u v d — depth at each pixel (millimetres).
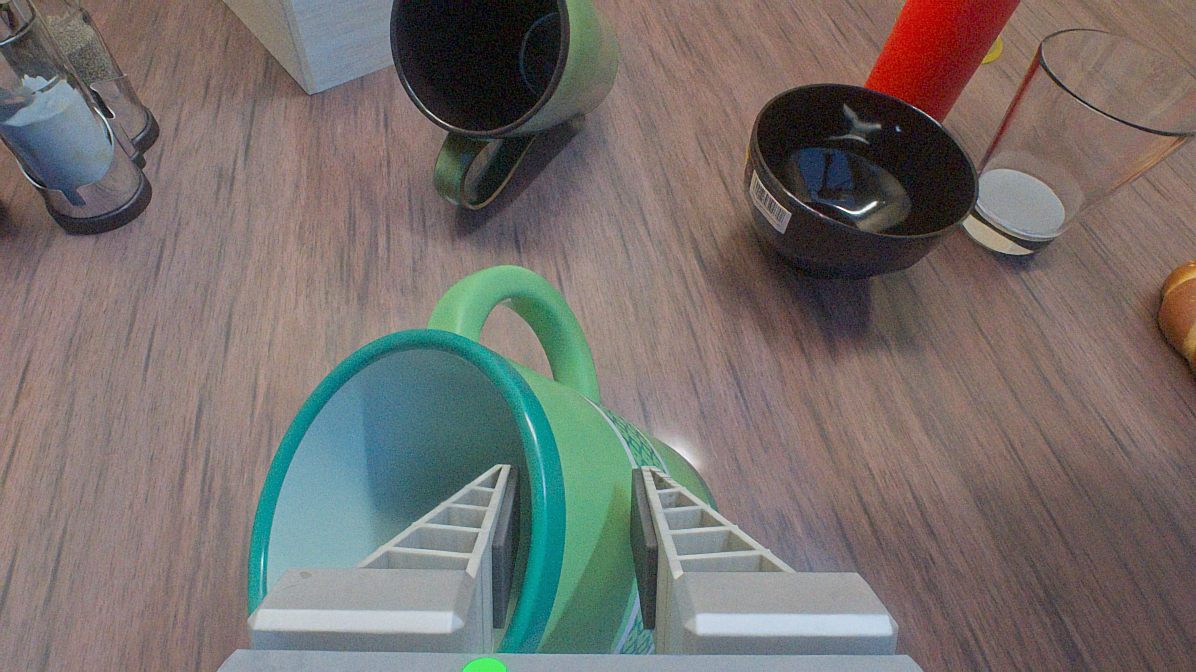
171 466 265
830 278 350
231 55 418
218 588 241
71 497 255
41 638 226
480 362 137
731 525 110
